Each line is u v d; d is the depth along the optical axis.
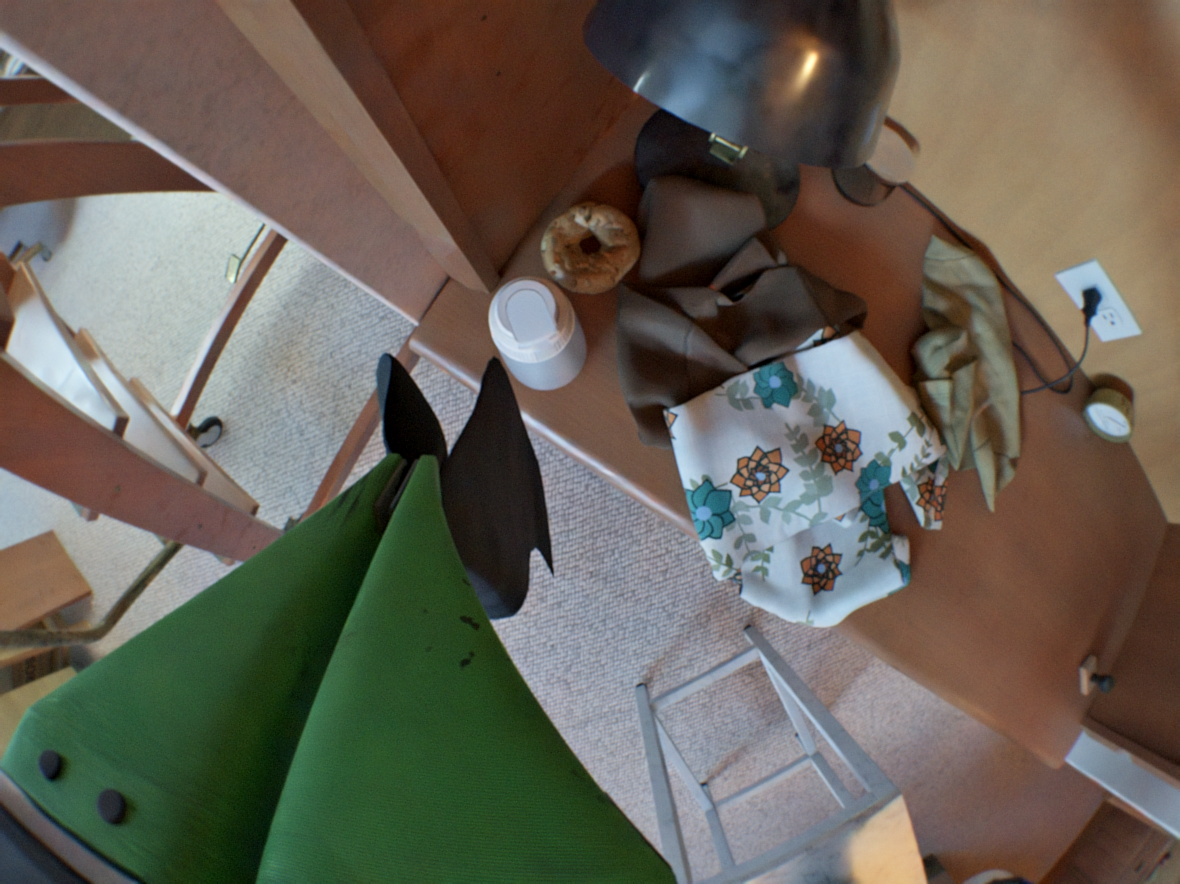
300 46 0.125
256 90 0.157
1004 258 0.450
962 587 0.470
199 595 0.060
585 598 1.244
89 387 0.416
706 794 1.123
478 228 0.374
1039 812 1.213
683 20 0.132
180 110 0.128
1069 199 0.301
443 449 0.129
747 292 0.432
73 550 1.269
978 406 0.456
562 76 0.312
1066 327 0.442
